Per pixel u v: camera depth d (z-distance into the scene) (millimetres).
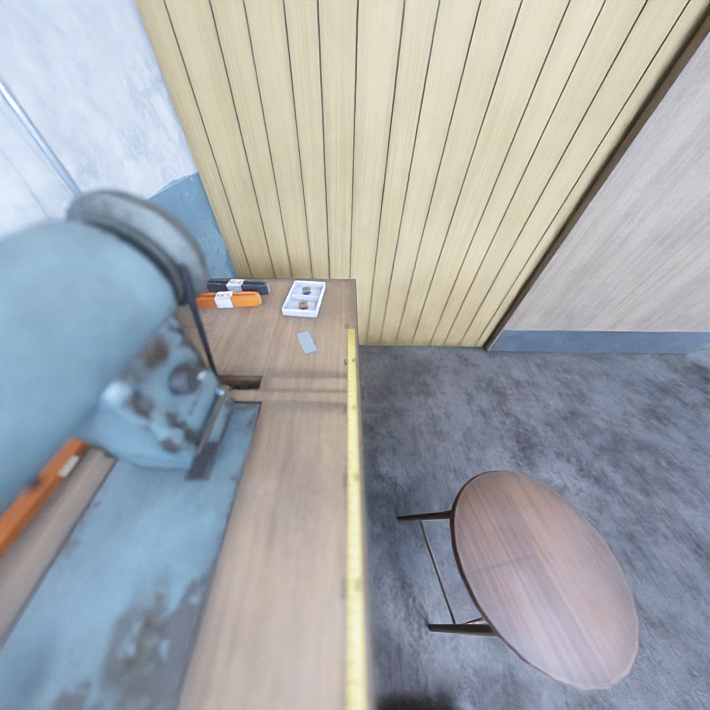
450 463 1018
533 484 527
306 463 323
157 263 233
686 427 1113
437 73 660
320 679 204
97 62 501
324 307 558
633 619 392
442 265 1084
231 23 608
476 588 418
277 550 262
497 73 661
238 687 202
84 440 238
